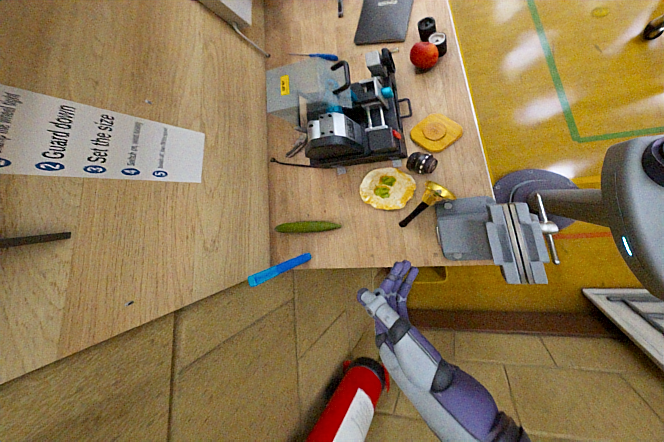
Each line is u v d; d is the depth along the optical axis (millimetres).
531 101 1199
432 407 130
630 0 1159
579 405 599
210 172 370
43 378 207
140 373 264
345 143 311
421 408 132
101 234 246
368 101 356
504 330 924
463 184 379
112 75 279
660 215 341
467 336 926
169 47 347
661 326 738
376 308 184
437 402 131
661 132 1031
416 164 344
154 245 286
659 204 343
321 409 524
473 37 1344
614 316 814
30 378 201
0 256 190
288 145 486
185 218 324
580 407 593
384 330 171
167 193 310
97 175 251
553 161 1124
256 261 419
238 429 351
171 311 290
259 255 428
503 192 1115
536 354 792
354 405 481
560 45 1210
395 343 160
